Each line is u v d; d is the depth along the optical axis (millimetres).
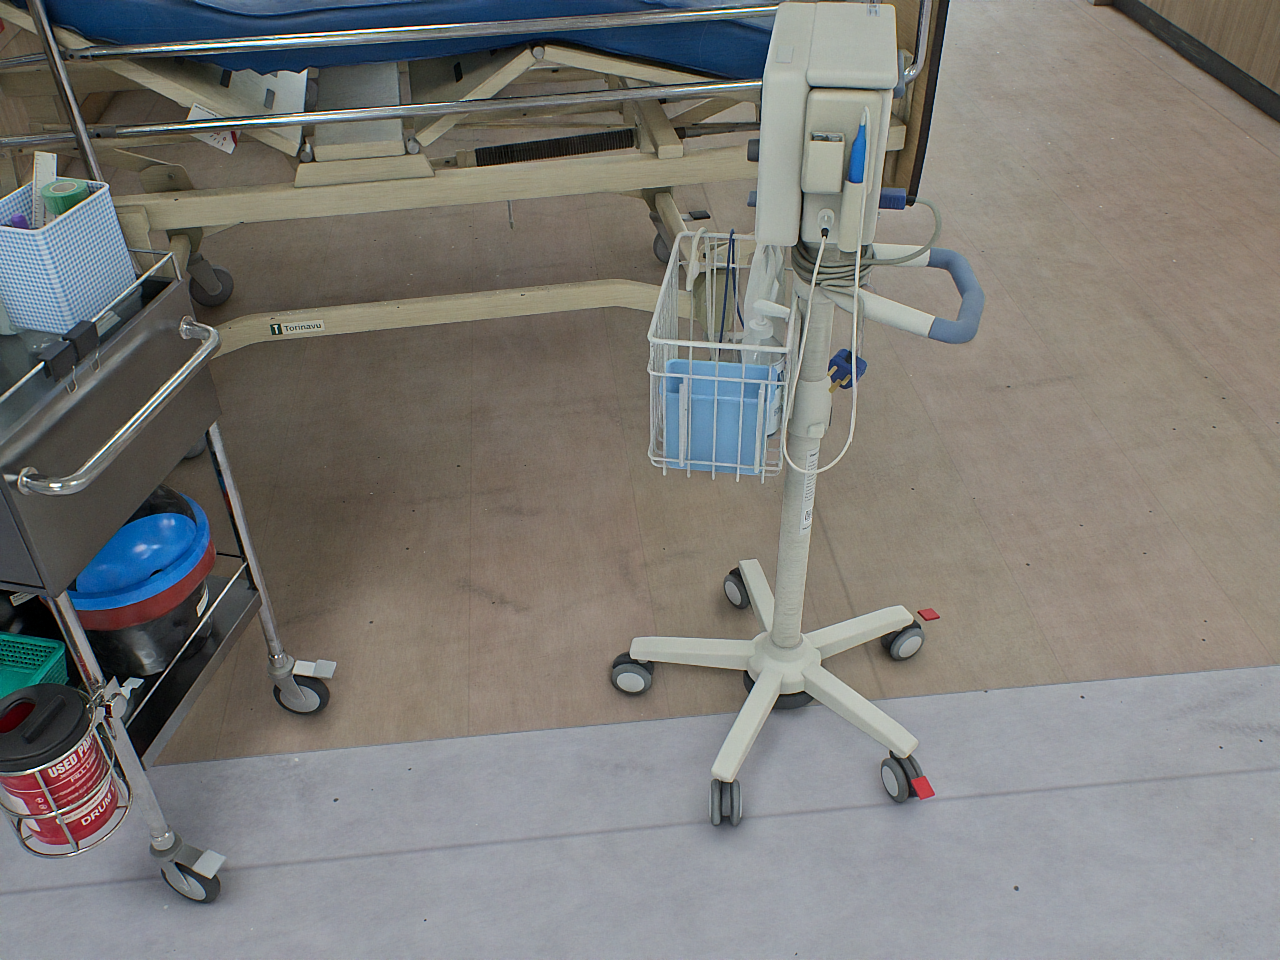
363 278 3482
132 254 2333
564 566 2480
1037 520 2582
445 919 1841
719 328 2845
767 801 2008
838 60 1356
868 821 1975
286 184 2401
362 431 2871
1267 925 1823
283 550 2529
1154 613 2354
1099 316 3265
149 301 1650
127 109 4559
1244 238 3619
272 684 2229
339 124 2429
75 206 1449
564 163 2472
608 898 1866
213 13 2150
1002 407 2924
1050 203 3831
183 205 2358
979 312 1570
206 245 3657
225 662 2274
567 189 2486
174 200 2349
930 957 1784
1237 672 2229
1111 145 4193
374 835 1963
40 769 1424
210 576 1999
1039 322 3244
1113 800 2004
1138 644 2288
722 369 1658
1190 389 2977
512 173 2443
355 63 2249
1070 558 2484
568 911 1849
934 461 2753
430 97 2452
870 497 2651
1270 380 3005
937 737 2113
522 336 3215
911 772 1961
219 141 2292
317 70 3058
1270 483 2676
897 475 2713
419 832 1966
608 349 3158
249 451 2811
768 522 2586
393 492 2683
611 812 1993
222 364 3116
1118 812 1985
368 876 1902
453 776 2056
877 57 1362
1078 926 1823
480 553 2515
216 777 2060
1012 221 3732
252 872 1911
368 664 2266
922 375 3042
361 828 1974
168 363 1623
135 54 2107
